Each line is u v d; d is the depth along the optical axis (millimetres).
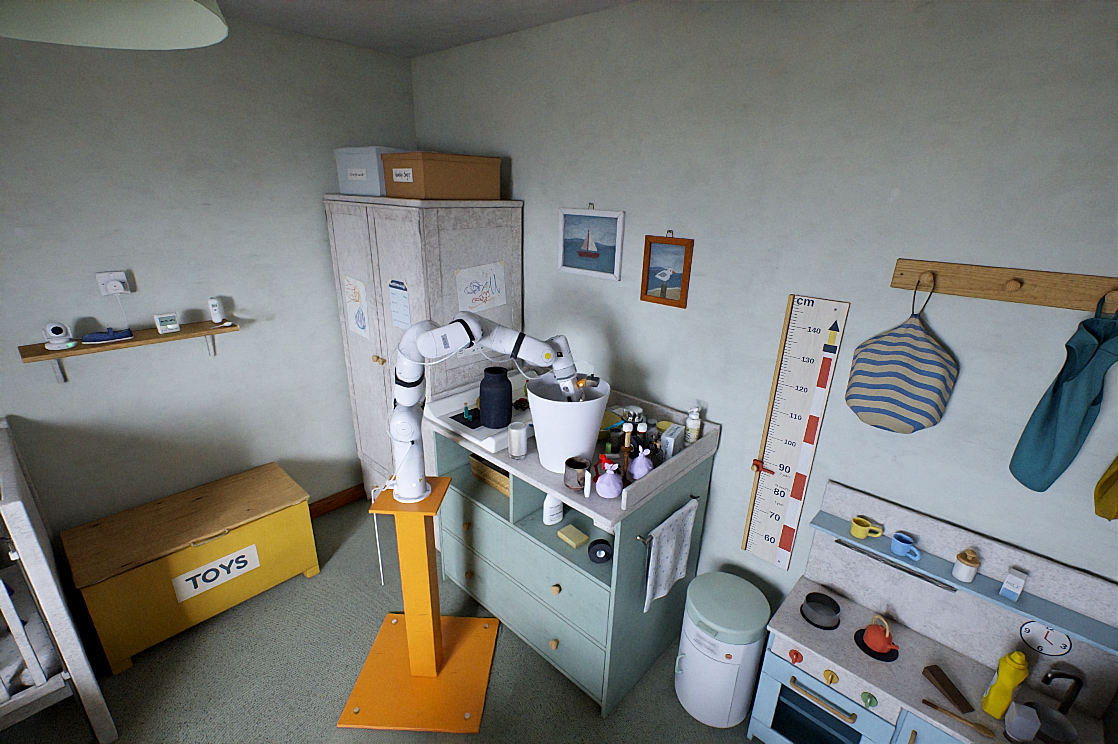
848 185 1466
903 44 1311
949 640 1545
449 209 2058
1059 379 1232
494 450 1823
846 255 1512
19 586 1859
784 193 1585
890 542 1562
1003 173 1244
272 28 2188
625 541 1607
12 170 1764
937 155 1318
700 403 1973
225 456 2494
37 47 1735
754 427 1845
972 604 1480
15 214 1795
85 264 1955
